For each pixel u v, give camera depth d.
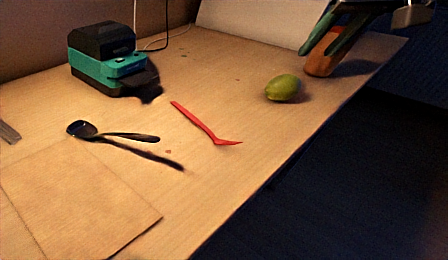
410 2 0.296
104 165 0.442
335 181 1.503
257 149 0.470
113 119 0.552
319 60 0.647
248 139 0.492
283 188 1.472
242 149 0.471
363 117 1.978
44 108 0.591
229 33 0.952
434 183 1.477
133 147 0.482
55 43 0.748
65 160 0.453
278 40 0.843
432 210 1.343
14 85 0.680
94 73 0.624
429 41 1.761
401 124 1.902
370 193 1.433
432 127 1.868
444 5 1.703
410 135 1.804
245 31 0.908
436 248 1.189
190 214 0.369
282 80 0.554
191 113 0.552
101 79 0.611
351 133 1.834
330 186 1.476
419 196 1.411
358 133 1.833
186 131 0.515
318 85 0.646
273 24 0.835
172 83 0.670
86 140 0.500
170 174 0.428
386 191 1.441
